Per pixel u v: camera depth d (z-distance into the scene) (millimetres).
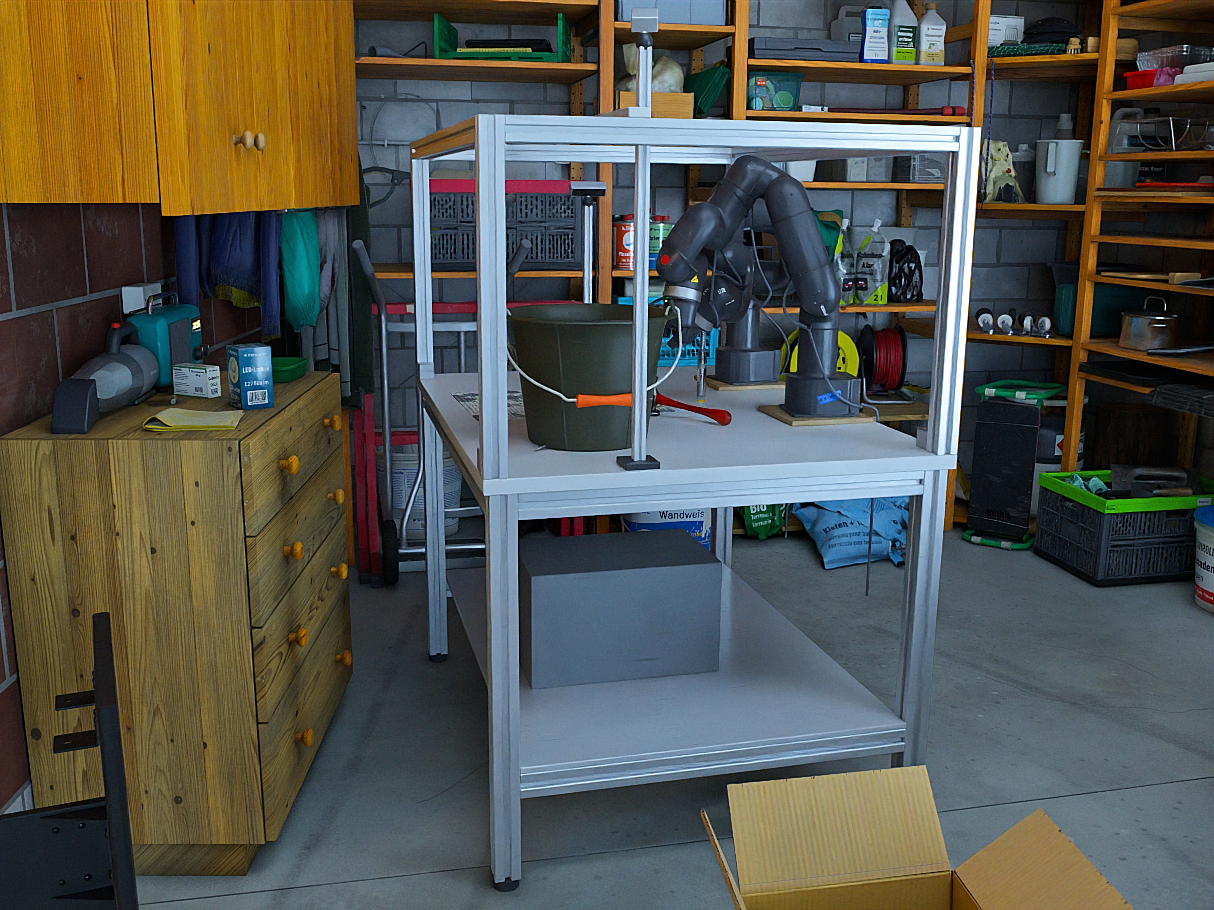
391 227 4072
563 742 2067
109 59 1732
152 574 1916
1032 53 3844
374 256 4079
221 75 2025
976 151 1925
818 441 2142
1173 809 2298
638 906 1980
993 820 2258
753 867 1577
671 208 4275
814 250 2177
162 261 2648
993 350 4693
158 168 1775
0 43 1723
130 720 1973
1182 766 2473
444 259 3644
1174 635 3218
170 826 2019
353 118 3242
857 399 2324
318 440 2374
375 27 3915
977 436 4042
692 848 2158
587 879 2057
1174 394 3311
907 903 1592
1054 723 2677
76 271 2186
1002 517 4051
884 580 3669
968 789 2377
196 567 1915
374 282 3422
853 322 4532
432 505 2914
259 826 2023
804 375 2330
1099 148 3692
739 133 1827
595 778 2023
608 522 3923
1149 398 3367
